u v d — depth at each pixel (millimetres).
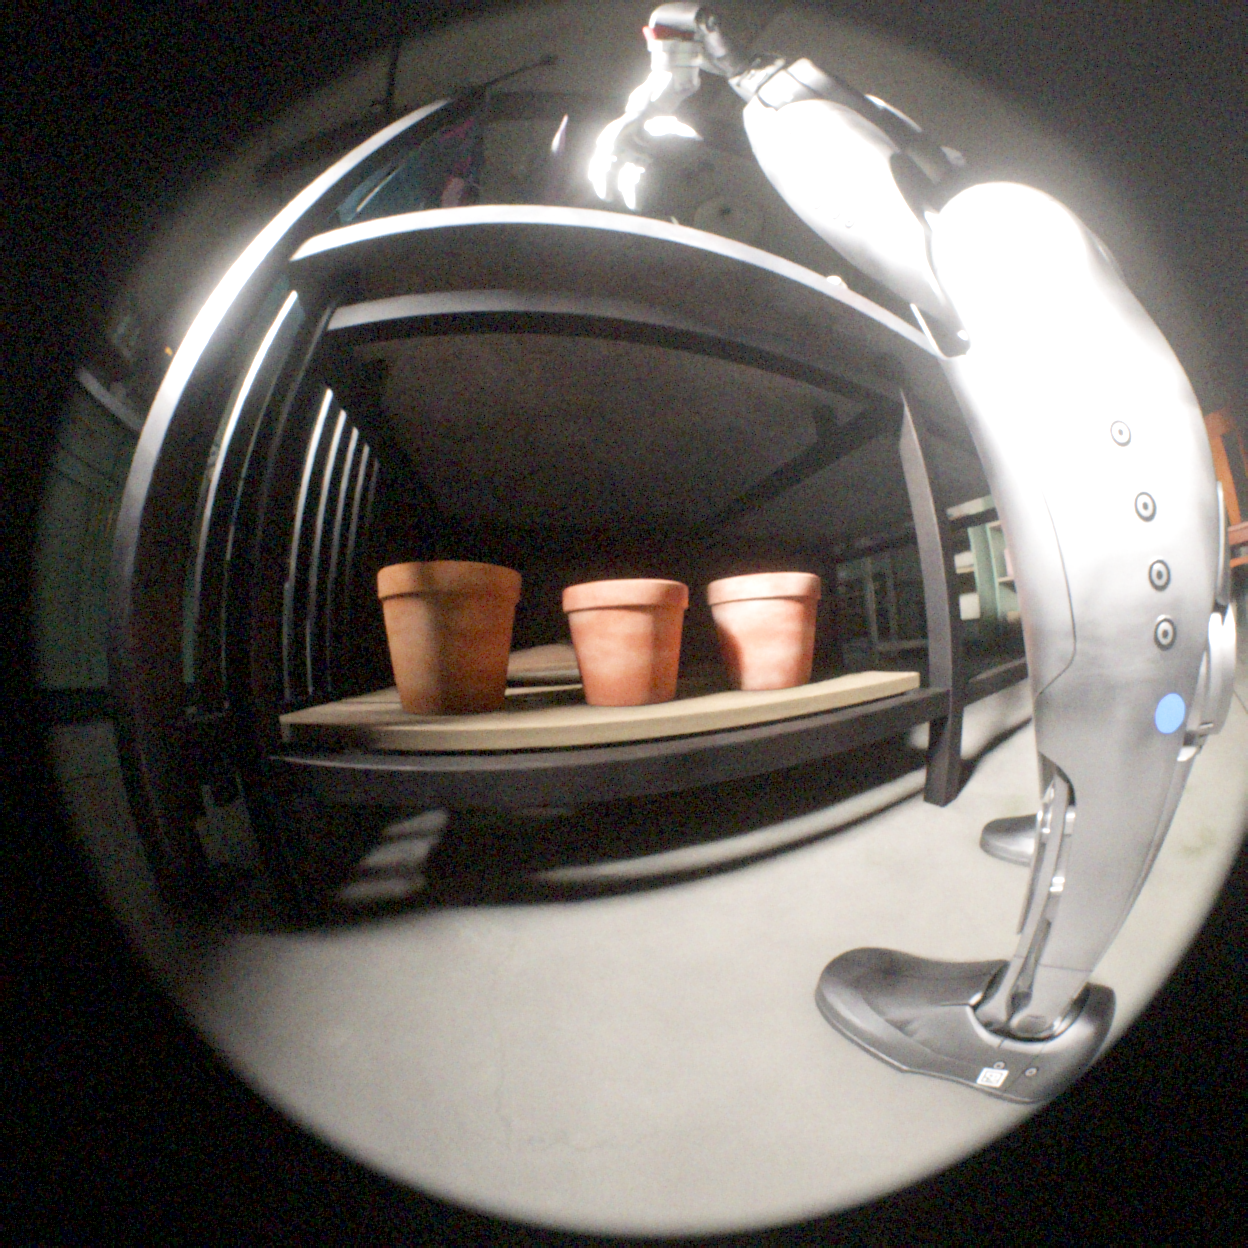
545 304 261
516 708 353
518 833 404
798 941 201
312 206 127
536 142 967
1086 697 61
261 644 183
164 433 94
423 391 447
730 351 327
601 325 285
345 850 284
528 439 643
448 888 267
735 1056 106
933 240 77
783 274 299
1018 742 466
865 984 124
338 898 200
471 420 551
